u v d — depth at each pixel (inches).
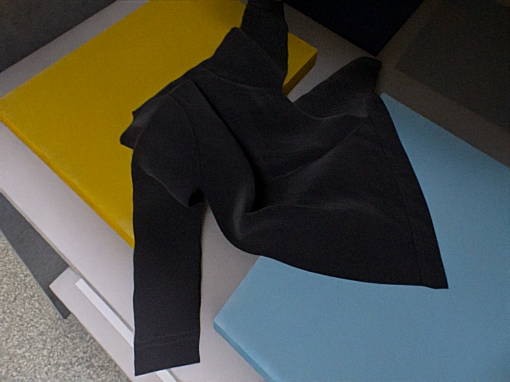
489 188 15.88
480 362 12.42
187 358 12.46
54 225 14.63
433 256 14.07
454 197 15.55
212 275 13.99
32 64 18.82
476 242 14.58
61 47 19.54
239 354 12.70
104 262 14.01
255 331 12.45
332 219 13.85
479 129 18.40
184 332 12.85
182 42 19.07
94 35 20.15
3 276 33.42
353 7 22.28
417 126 17.38
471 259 14.22
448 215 15.11
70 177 14.77
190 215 14.61
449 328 12.90
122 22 19.53
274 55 18.85
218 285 13.81
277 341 12.34
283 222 13.78
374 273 13.60
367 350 12.38
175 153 14.42
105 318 27.35
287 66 18.57
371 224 14.31
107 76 17.58
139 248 13.65
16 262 34.09
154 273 13.72
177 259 14.06
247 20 20.01
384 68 20.20
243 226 13.68
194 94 16.18
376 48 20.57
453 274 13.87
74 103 16.65
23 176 15.63
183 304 13.30
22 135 15.85
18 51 18.64
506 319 13.18
